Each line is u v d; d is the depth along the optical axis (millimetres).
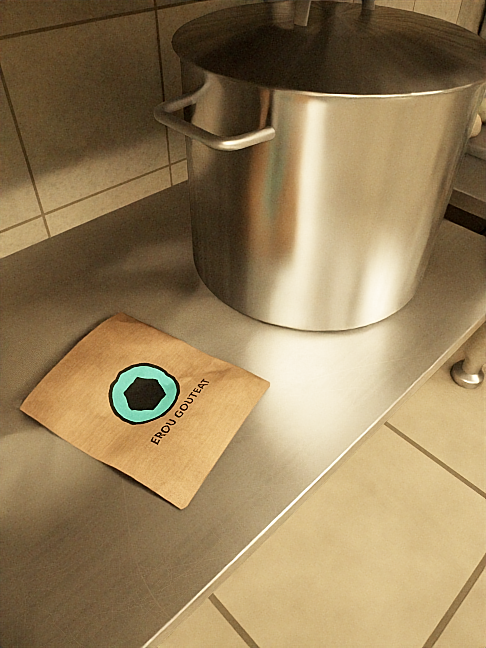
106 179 654
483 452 607
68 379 405
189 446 369
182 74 399
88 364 416
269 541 526
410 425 635
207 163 406
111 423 392
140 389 415
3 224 585
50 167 590
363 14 400
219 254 457
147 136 664
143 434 379
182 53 368
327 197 369
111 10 543
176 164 725
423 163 365
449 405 659
